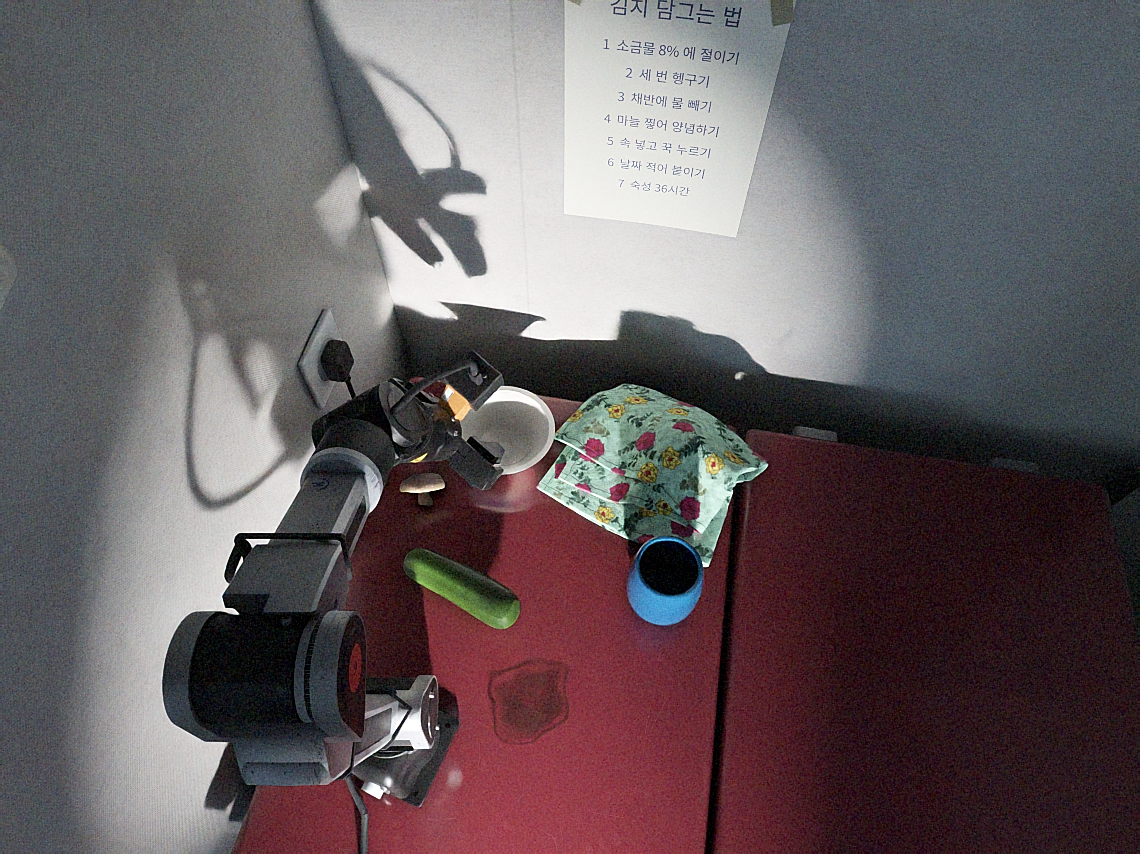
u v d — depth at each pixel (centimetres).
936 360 97.6
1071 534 91.4
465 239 95.3
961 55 65.5
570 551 89.9
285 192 74.0
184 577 67.4
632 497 90.0
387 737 59.0
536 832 74.1
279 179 72.5
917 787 76.4
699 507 90.0
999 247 81.3
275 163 71.3
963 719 79.9
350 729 42.0
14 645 49.3
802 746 78.4
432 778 76.2
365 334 100.1
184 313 61.3
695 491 90.4
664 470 90.3
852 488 94.6
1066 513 92.9
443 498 93.7
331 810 75.1
